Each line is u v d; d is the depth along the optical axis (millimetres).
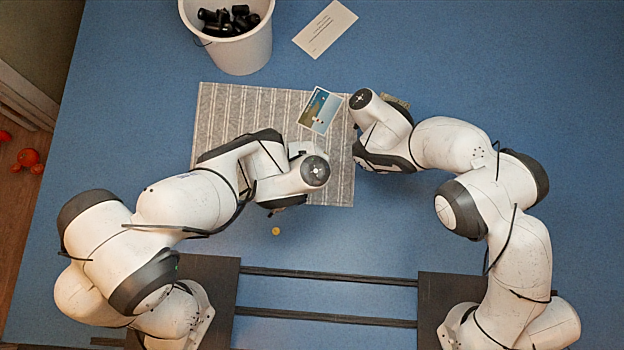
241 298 1398
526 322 918
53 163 1527
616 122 1534
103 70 1619
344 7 1672
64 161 1528
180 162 1521
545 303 901
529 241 834
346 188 1483
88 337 1374
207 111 1565
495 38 1628
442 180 1489
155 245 744
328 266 1420
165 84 1600
